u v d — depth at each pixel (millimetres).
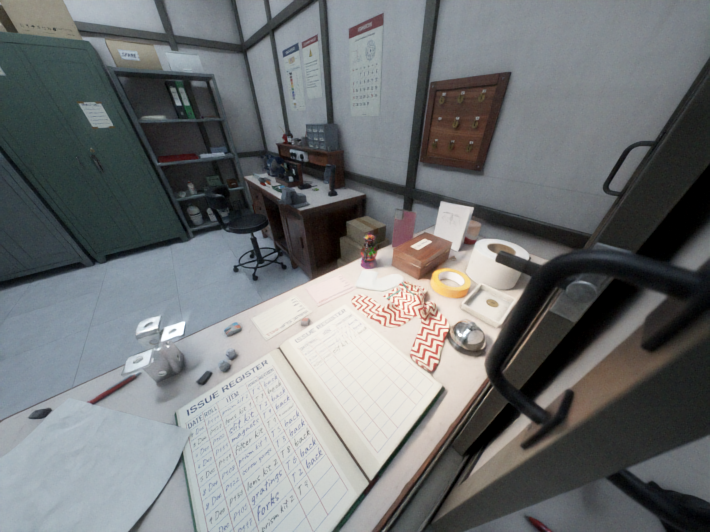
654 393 67
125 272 2318
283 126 2697
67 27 1754
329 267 2093
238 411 395
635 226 119
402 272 767
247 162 3370
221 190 1961
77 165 2051
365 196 1899
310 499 302
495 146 1056
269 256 2559
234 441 358
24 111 1757
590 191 861
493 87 968
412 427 380
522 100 919
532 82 876
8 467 335
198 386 445
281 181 2155
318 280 734
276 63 2257
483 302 633
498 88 950
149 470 337
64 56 1763
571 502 304
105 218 2322
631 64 686
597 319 194
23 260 2090
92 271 2340
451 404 413
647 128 706
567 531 283
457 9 975
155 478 329
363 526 289
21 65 1664
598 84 751
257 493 307
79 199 2150
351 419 379
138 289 2082
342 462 336
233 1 2490
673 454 345
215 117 2623
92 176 2139
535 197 1006
